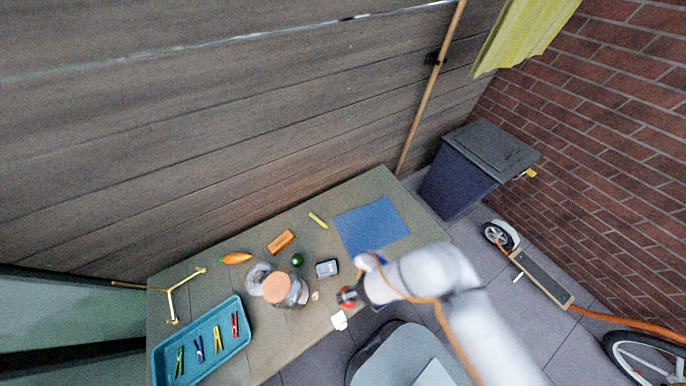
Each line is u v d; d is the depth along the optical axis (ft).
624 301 3.424
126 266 2.284
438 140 4.574
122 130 1.388
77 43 1.008
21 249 1.565
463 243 4.401
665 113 2.354
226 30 1.271
